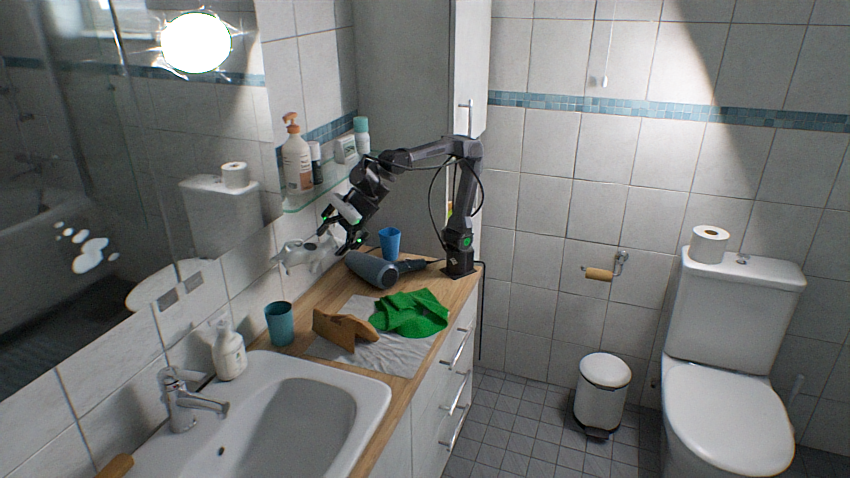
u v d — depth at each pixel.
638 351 2.225
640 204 1.960
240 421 1.144
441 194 1.742
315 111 1.493
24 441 0.853
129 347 1.018
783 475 2.013
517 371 2.503
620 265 2.011
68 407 0.917
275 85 1.308
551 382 2.458
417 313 1.482
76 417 0.936
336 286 1.618
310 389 1.234
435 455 1.596
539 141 1.996
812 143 1.683
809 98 1.635
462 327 1.660
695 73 1.717
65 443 0.924
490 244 2.262
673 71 1.737
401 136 1.704
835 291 1.846
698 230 1.827
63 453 0.923
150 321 1.057
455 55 1.534
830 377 1.980
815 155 1.694
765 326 1.805
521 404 2.348
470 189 1.566
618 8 1.717
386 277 1.575
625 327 2.199
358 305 1.524
